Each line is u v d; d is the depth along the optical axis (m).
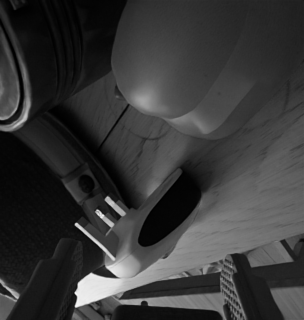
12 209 0.258
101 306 3.104
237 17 0.092
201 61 0.103
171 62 0.106
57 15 0.141
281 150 0.189
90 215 0.302
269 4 0.090
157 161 0.248
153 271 0.385
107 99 0.229
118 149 0.261
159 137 0.230
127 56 0.114
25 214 0.265
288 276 0.380
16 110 0.162
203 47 0.099
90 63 0.173
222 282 0.190
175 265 0.348
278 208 0.221
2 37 0.130
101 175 0.294
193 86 0.113
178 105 0.122
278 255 1.330
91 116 0.250
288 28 0.094
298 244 1.183
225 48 0.099
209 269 1.515
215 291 0.457
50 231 0.281
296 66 0.108
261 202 0.225
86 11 0.152
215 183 0.234
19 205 0.261
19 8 0.126
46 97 0.160
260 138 0.190
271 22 0.092
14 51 0.135
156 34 0.102
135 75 0.117
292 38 0.096
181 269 0.347
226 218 0.254
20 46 0.130
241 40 0.097
